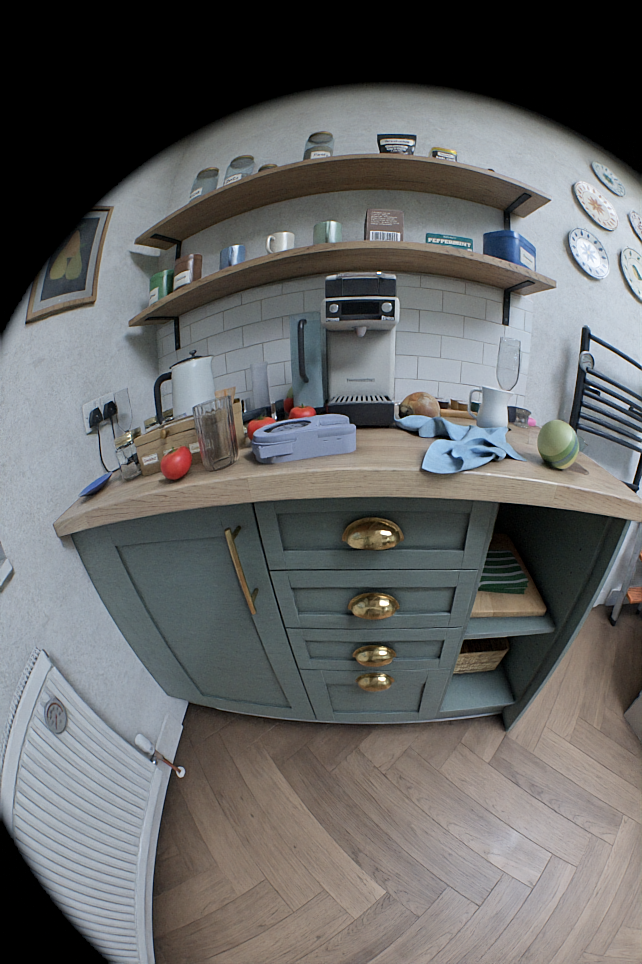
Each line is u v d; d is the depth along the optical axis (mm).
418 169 248
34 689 191
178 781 716
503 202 328
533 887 493
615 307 515
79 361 266
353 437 388
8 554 161
